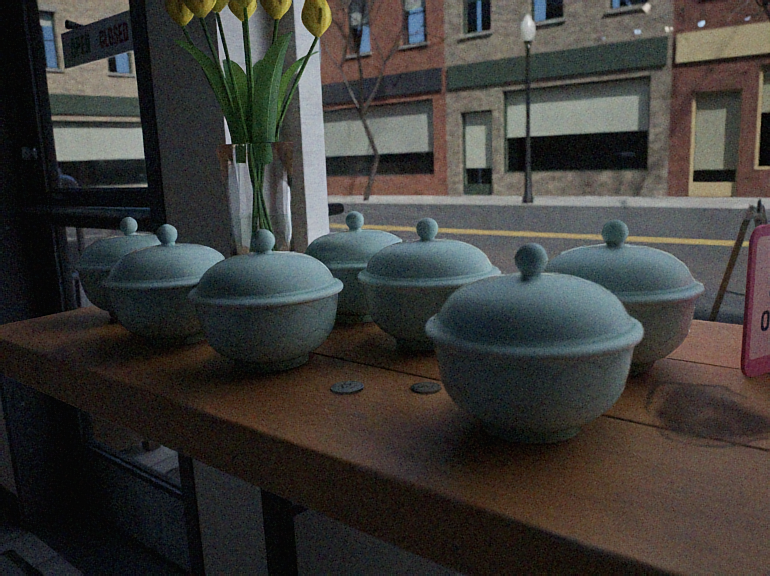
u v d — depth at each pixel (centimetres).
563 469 34.2
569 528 28.8
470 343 34.8
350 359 54.9
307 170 115.4
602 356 33.9
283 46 71.5
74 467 209.7
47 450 203.6
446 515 32.2
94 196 170.0
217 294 49.3
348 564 106.7
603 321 34.5
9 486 206.6
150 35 115.4
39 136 184.4
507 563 30.3
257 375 51.8
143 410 49.7
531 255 37.4
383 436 39.4
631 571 26.4
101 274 69.0
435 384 47.4
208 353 58.4
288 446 39.2
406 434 39.5
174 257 58.7
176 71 112.4
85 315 76.0
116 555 186.0
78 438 203.5
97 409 54.8
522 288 36.1
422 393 46.1
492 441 38.0
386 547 100.2
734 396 43.1
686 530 28.2
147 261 58.1
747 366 45.9
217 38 104.1
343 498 36.8
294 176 116.3
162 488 174.7
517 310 34.5
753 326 45.5
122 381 51.7
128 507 189.6
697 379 46.6
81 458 204.6
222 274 50.0
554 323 33.7
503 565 30.5
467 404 36.7
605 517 29.5
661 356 46.4
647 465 34.2
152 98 117.9
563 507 30.6
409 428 40.4
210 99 107.9
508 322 34.3
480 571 31.4
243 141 76.7
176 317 58.3
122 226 72.9
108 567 180.4
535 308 34.4
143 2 114.7
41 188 189.0
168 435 48.0
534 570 29.4
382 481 34.6
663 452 35.6
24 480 198.8
